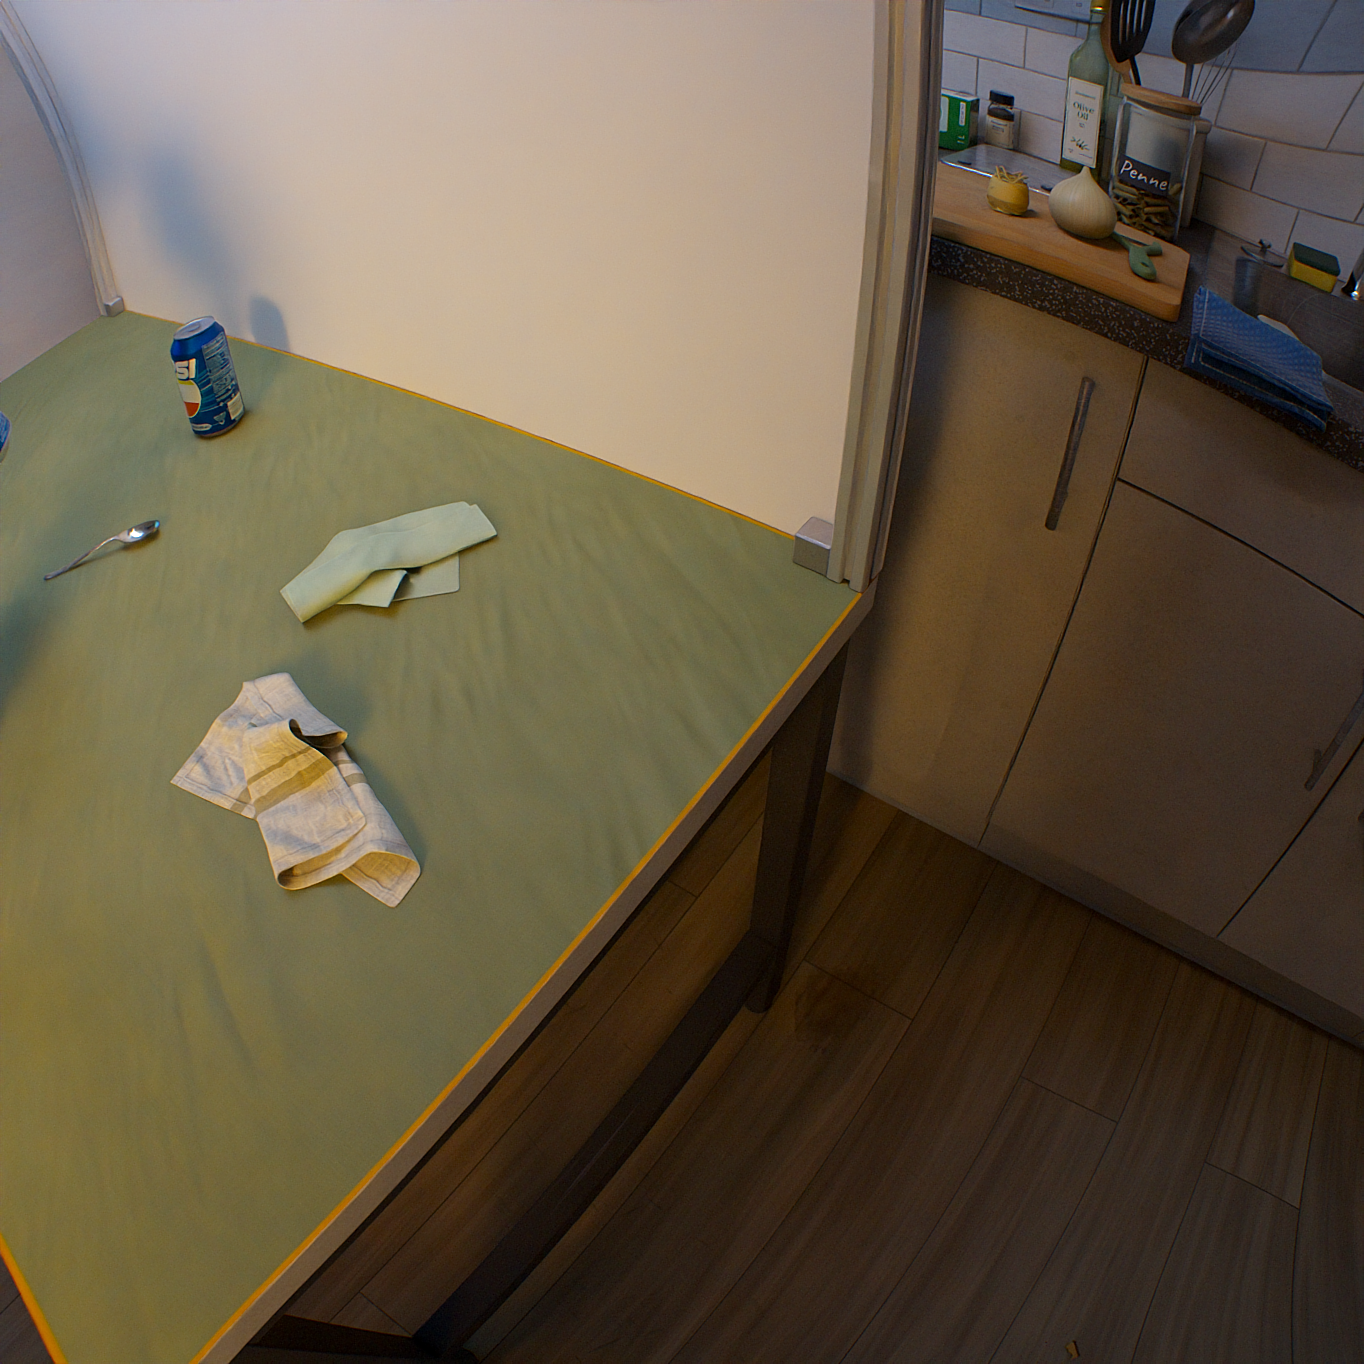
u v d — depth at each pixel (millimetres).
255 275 899
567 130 559
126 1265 319
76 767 543
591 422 744
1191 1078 1039
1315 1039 1036
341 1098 401
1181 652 847
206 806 523
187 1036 417
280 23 612
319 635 626
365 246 762
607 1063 1132
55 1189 341
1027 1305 847
